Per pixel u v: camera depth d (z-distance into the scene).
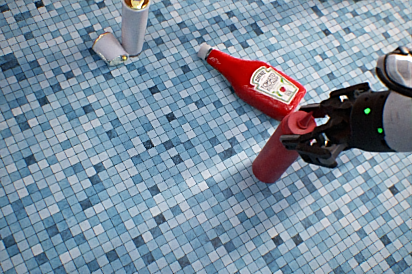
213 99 0.871
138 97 0.847
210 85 0.884
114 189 0.763
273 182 0.816
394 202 0.839
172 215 0.760
